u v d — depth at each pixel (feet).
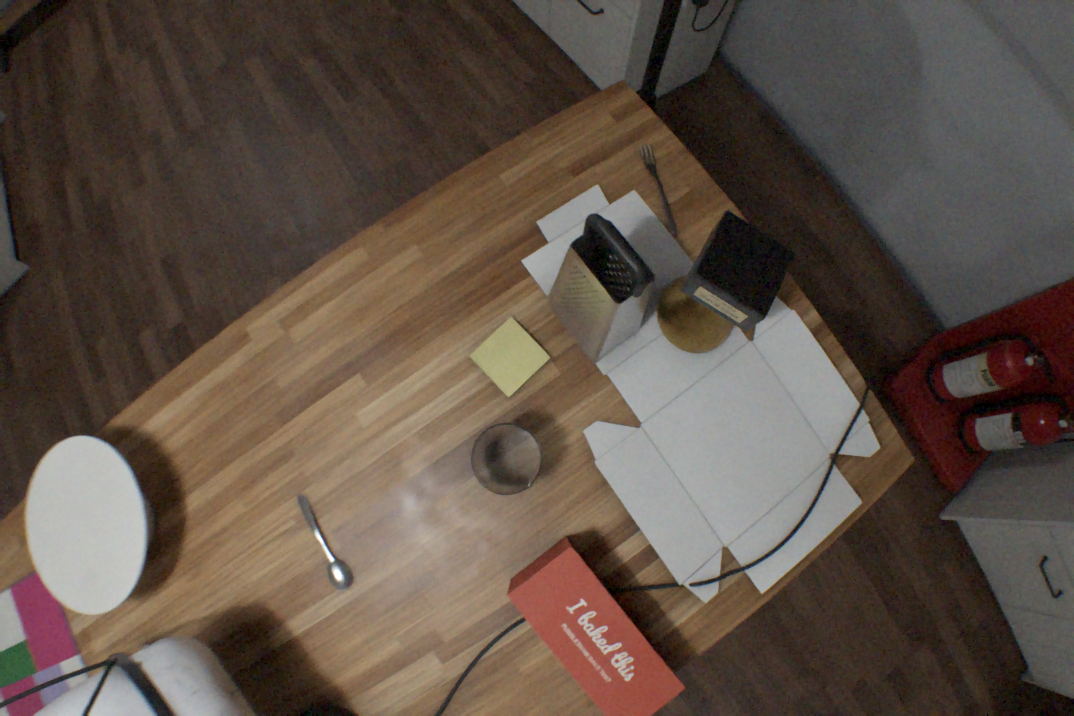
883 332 5.458
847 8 4.169
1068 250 3.439
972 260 4.584
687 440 2.233
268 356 2.306
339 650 2.051
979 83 3.430
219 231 5.679
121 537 1.789
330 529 2.156
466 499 2.188
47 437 5.164
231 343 2.318
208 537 2.137
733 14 5.528
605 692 1.748
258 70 6.166
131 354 5.379
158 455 2.208
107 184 5.853
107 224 5.728
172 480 2.186
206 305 5.495
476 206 2.451
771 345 2.306
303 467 2.208
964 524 4.650
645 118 2.559
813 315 2.354
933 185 4.547
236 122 5.994
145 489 2.174
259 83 6.118
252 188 5.789
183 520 2.150
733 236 1.752
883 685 4.663
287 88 6.088
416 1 6.375
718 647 4.803
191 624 2.053
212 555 2.121
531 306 2.354
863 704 4.627
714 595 2.052
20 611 2.010
